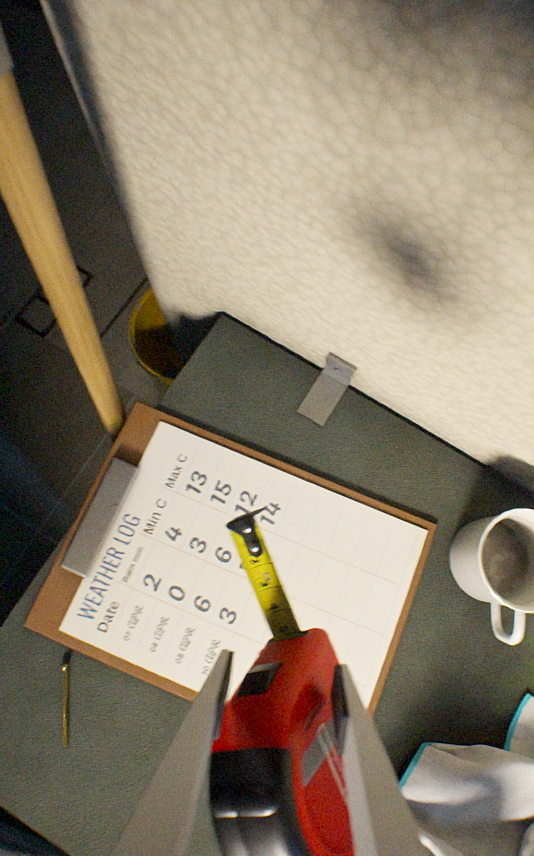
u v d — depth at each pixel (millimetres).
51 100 1718
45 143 1669
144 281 1572
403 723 451
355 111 238
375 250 323
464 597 484
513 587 486
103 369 458
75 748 429
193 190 374
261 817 144
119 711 439
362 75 220
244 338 538
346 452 514
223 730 164
